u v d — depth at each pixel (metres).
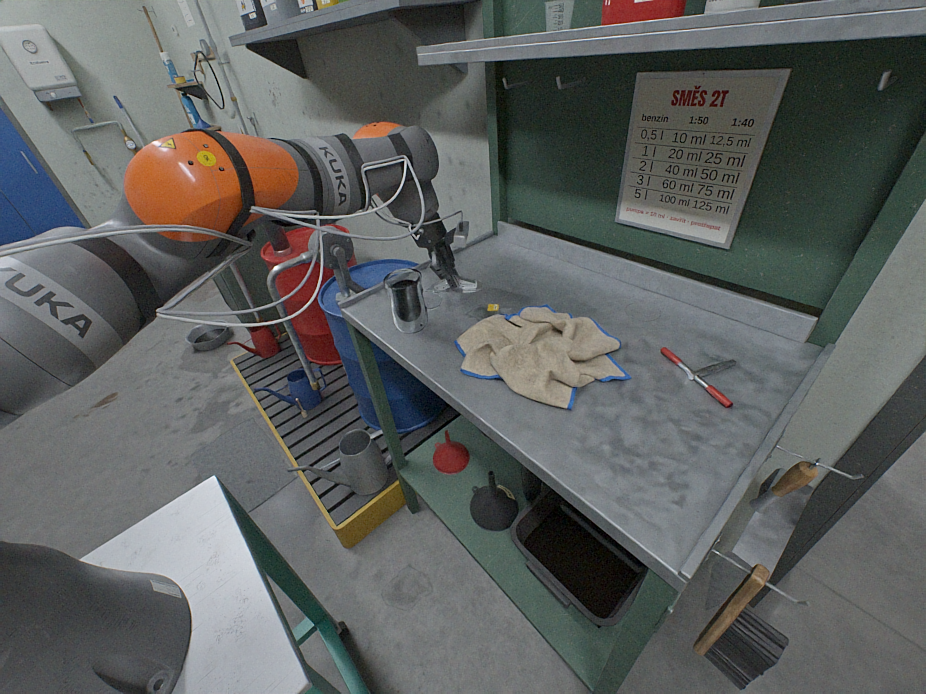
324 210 0.613
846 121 0.541
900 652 1.021
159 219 0.440
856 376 0.692
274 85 2.006
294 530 1.461
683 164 0.713
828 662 1.022
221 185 0.442
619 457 0.537
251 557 0.577
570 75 0.802
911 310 0.600
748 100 0.604
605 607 0.920
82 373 0.390
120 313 0.403
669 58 0.662
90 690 0.398
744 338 0.696
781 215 0.644
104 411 2.104
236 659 0.480
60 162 3.291
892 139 0.518
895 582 1.141
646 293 0.839
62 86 2.966
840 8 0.366
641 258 0.901
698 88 0.645
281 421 1.704
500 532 1.101
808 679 1.001
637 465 0.525
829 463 0.794
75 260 0.374
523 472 1.105
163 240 0.464
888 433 0.688
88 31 3.102
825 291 0.646
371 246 2.009
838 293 0.613
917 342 0.612
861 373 0.685
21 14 2.866
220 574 0.563
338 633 1.127
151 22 3.112
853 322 0.661
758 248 0.690
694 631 1.102
